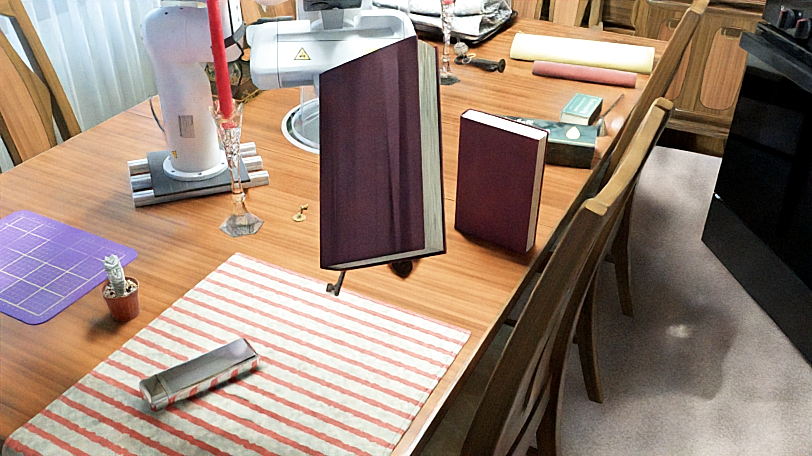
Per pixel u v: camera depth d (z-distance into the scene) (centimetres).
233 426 97.5
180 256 129.1
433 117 77.5
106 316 115.9
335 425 97.9
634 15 292.8
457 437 129.7
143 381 100.5
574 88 190.7
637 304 235.6
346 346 110.3
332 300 119.1
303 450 94.4
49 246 130.7
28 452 93.7
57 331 112.9
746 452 187.7
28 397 101.8
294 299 119.2
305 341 111.1
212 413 99.3
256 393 102.4
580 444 189.4
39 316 115.3
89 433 96.3
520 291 125.0
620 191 95.7
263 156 159.1
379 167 77.7
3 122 180.7
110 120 172.8
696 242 264.3
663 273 249.1
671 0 286.1
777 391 205.1
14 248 130.1
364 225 77.9
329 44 89.8
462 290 122.1
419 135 74.9
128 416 98.7
